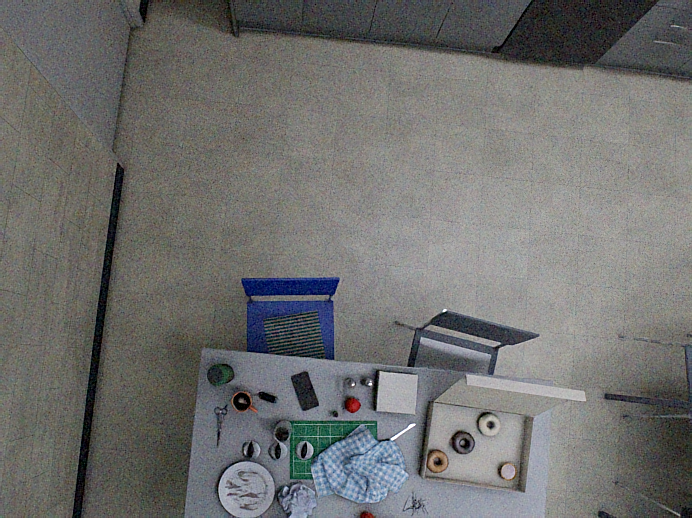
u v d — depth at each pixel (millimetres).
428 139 2747
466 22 2484
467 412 1886
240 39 2789
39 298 1950
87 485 2573
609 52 2582
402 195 2718
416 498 1860
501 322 2662
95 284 2496
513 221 2710
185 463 2587
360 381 1896
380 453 1855
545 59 2794
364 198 2715
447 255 2691
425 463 1811
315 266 2681
